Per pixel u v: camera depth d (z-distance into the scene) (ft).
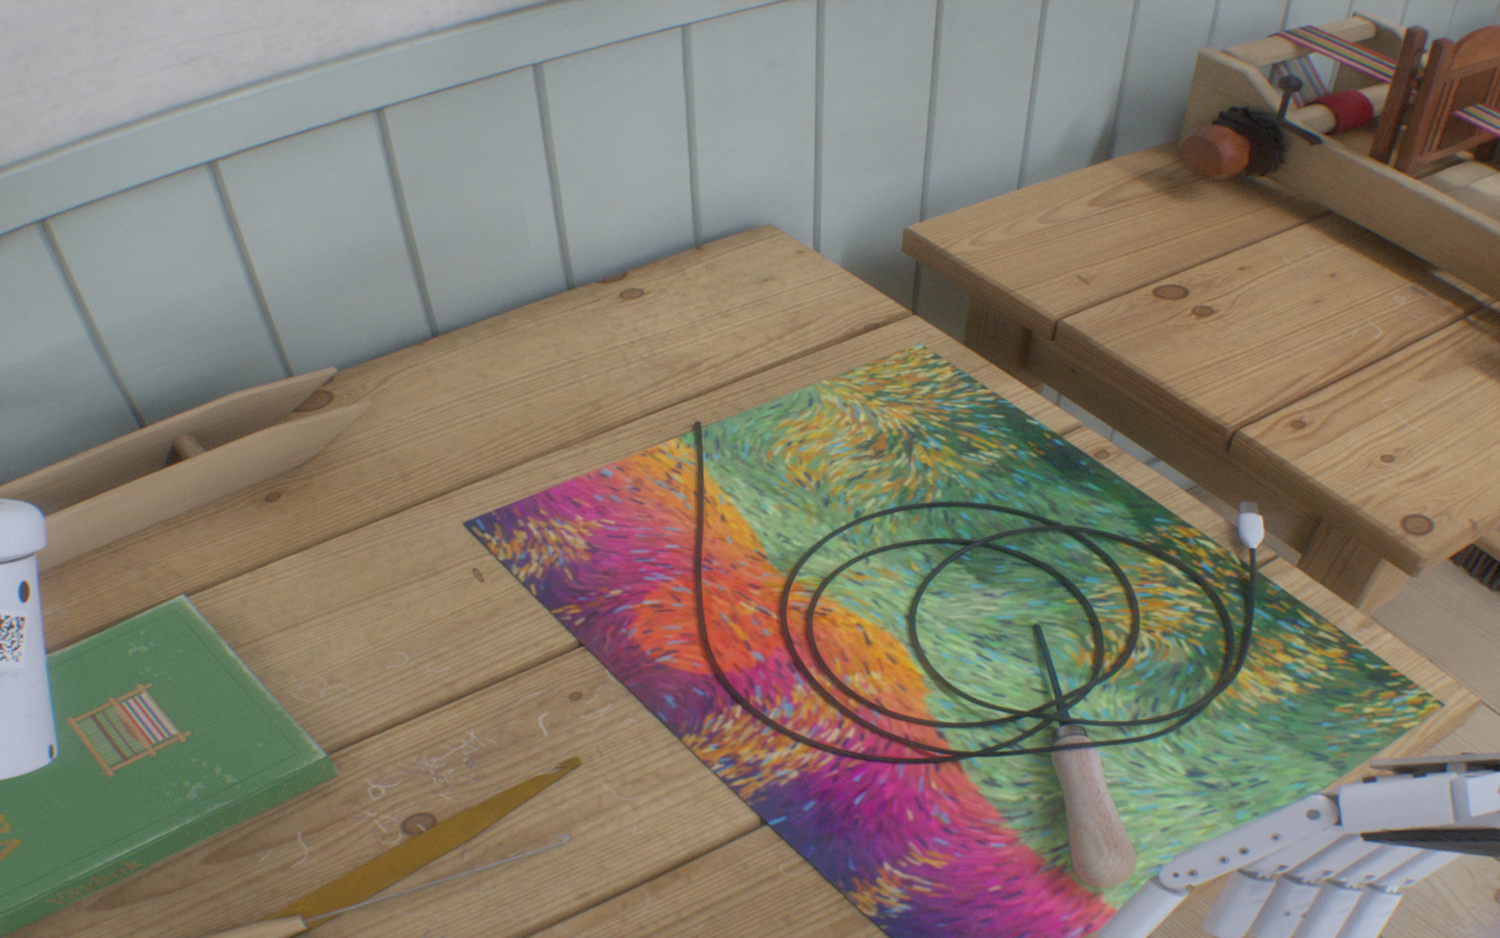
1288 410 2.906
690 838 2.120
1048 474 2.680
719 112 3.011
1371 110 3.544
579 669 2.360
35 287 2.405
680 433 2.777
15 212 2.238
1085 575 2.495
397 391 2.879
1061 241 3.350
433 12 2.443
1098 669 2.322
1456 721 2.252
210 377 2.797
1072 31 3.404
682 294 3.102
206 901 2.022
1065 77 3.527
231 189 2.498
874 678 2.337
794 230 3.429
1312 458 2.800
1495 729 4.918
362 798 2.170
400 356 2.961
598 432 2.790
